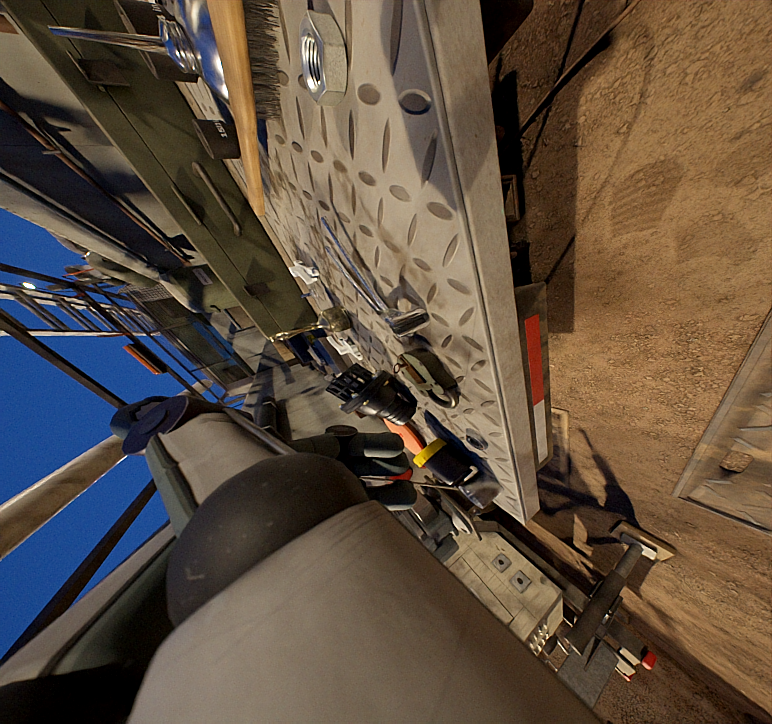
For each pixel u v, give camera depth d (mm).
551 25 475
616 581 1021
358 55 111
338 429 89
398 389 394
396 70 102
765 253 442
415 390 330
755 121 379
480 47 100
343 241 233
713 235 474
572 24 455
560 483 1399
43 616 625
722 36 361
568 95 511
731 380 579
